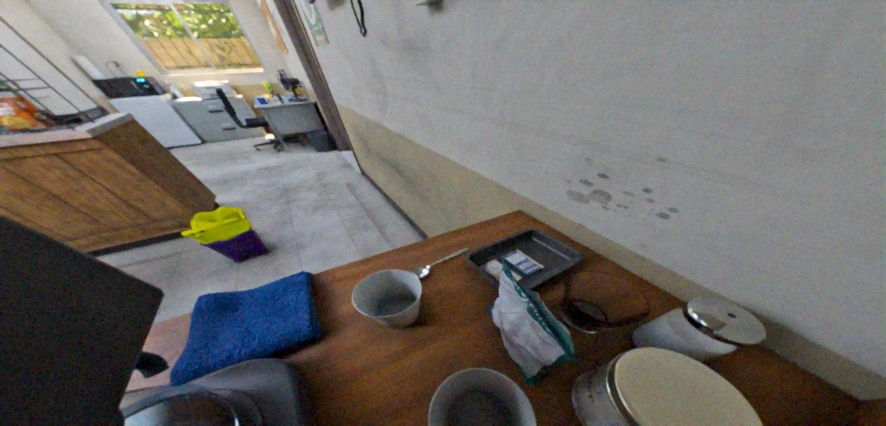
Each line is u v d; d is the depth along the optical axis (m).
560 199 0.489
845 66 0.188
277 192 2.266
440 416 0.227
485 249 0.451
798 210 0.241
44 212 1.294
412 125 0.923
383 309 0.370
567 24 0.332
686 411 0.176
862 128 0.194
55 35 2.768
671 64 0.267
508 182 0.602
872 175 0.200
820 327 0.267
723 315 0.232
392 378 0.294
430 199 1.153
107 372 0.112
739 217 0.279
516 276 0.415
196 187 1.834
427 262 0.458
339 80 1.532
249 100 3.961
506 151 0.555
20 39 2.296
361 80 1.173
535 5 0.355
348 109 1.708
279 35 2.782
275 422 0.232
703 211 0.305
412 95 0.808
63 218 1.344
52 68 2.468
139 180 1.376
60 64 2.608
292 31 2.261
